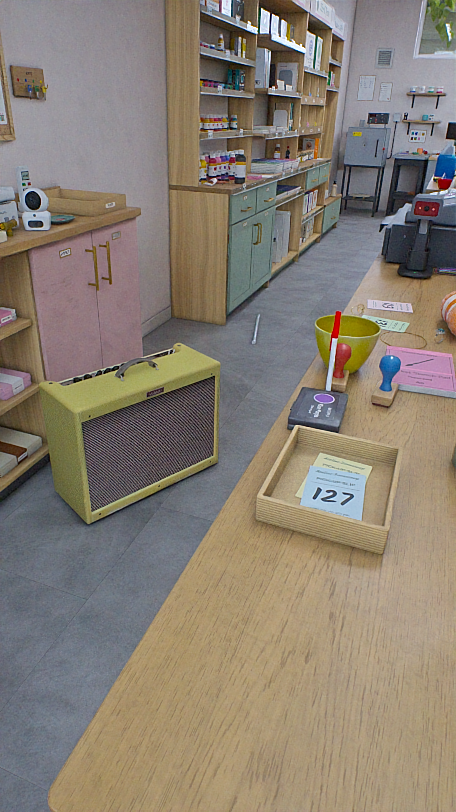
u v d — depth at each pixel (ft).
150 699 1.223
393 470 2.007
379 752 1.136
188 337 11.319
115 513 6.363
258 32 12.262
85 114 8.200
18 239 5.605
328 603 1.477
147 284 11.060
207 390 6.657
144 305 11.116
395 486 1.787
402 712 1.213
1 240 5.460
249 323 12.167
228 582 1.532
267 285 14.622
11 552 5.764
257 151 15.561
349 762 1.116
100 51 8.239
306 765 1.109
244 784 1.074
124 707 1.205
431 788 1.078
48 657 4.683
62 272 6.354
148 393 5.969
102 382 5.990
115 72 8.687
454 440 2.239
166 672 1.283
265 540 1.686
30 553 5.759
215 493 6.748
